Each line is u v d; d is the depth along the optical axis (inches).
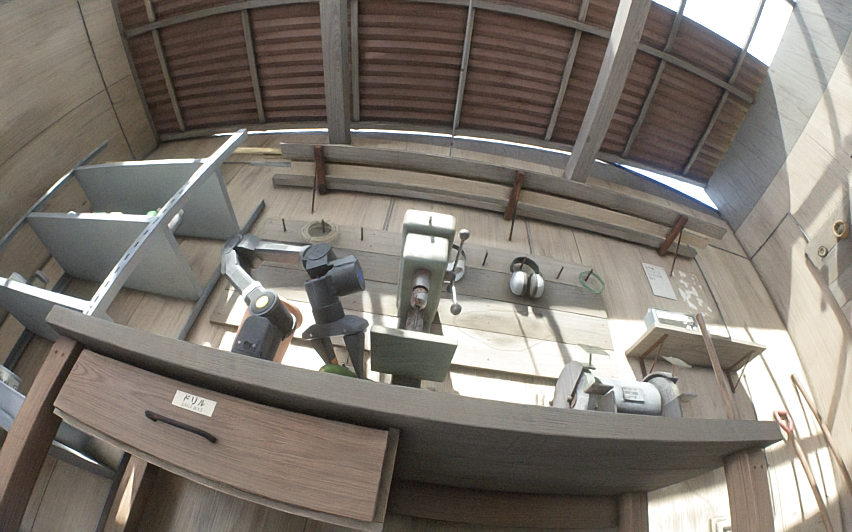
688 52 50.48
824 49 22.82
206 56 65.89
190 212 51.38
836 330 31.55
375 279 50.01
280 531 30.41
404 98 75.50
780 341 43.90
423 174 57.88
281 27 61.46
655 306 48.96
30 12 30.21
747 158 57.78
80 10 40.79
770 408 35.63
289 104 77.52
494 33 59.82
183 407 18.12
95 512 28.69
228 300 47.35
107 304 28.83
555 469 21.96
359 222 58.92
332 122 69.49
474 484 29.76
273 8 57.86
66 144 52.04
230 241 31.72
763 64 43.23
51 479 29.86
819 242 36.20
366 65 69.29
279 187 65.79
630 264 54.97
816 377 35.38
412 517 31.75
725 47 45.24
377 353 28.10
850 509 18.48
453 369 42.32
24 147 41.93
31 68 36.63
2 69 30.64
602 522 28.64
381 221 59.15
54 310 20.25
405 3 56.93
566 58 61.19
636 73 59.66
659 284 51.92
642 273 53.69
